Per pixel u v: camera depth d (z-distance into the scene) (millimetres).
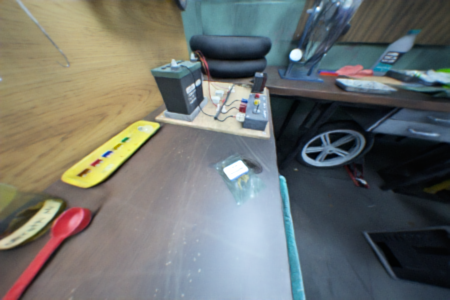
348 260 736
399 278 656
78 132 228
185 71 267
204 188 207
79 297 121
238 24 872
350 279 679
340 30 462
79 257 142
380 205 978
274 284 129
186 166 240
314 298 628
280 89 612
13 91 157
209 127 321
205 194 199
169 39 410
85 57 217
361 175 1113
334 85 640
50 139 196
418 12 652
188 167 238
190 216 175
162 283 128
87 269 135
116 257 142
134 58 305
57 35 183
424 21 668
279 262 142
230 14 845
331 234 830
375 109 674
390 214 930
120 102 292
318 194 1036
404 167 1266
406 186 1084
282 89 609
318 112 1204
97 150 247
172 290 125
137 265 138
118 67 273
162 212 179
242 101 400
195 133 318
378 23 710
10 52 151
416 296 639
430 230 566
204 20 902
